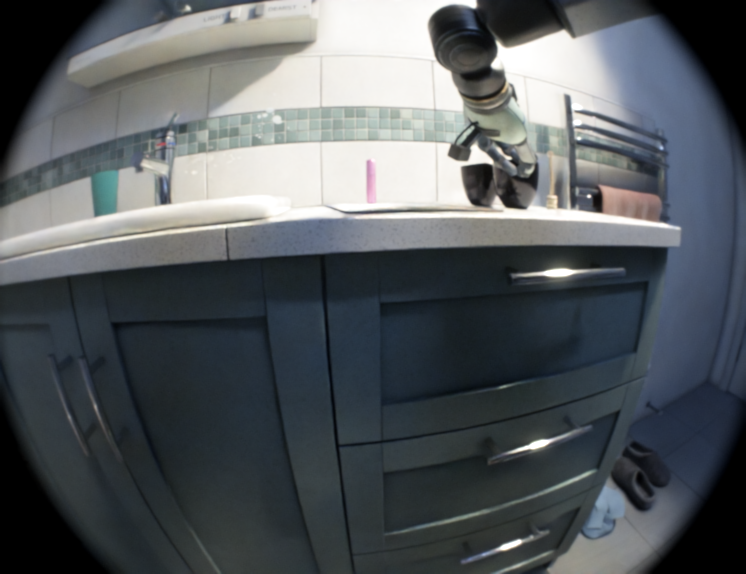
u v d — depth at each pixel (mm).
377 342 359
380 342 368
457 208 411
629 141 743
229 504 390
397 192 773
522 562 555
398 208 407
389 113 729
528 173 461
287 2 515
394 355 374
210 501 385
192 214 302
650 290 418
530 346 403
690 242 1003
